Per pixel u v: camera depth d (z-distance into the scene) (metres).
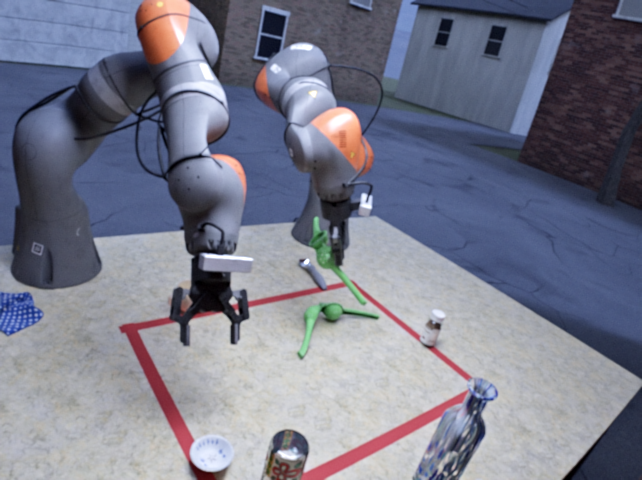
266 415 0.866
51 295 1.052
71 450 0.690
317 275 1.403
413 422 0.931
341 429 0.873
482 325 1.385
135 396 0.833
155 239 1.445
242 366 0.983
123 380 0.862
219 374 0.943
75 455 0.684
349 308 1.313
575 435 0.983
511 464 0.867
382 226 2.038
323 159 0.947
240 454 0.767
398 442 0.870
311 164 0.956
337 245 1.037
